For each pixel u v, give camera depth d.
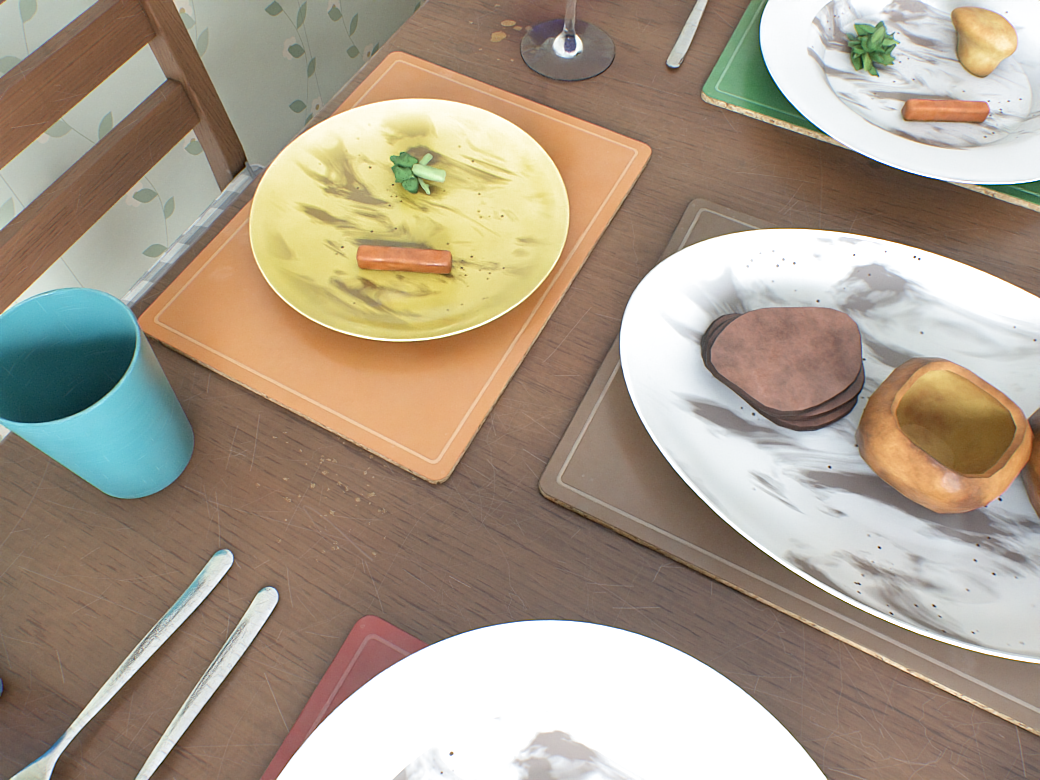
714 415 0.444
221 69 1.128
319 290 0.482
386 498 0.434
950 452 0.431
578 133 0.567
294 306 0.464
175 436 0.417
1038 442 0.396
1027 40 0.602
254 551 0.418
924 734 0.378
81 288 0.377
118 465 0.392
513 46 0.623
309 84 1.320
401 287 0.490
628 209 0.540
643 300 0.463
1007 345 0.466
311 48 1.285
